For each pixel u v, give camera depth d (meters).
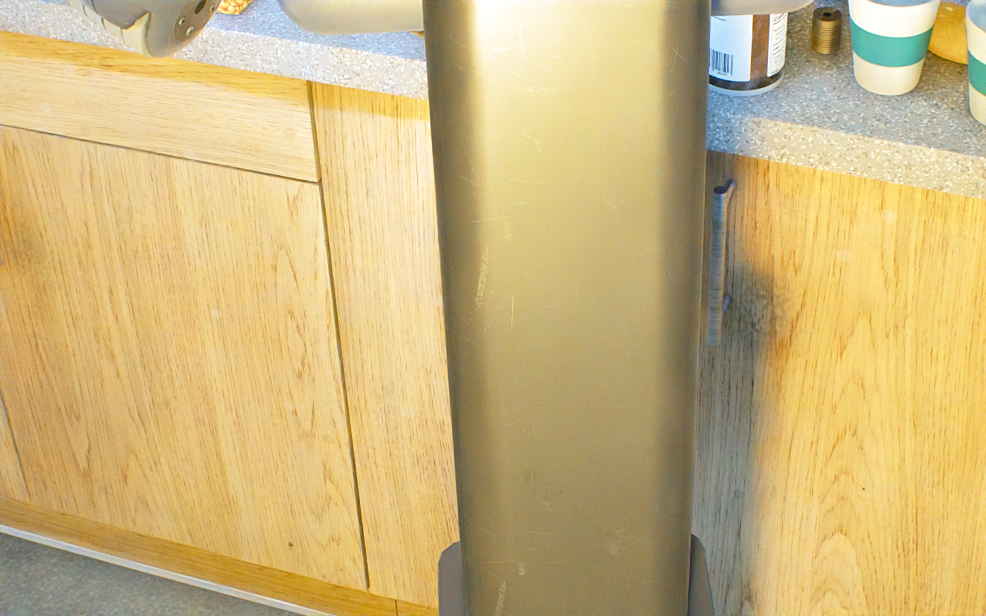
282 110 1.793
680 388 1.017
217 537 2.233
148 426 2.150
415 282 1.870
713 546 1.956
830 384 1.769
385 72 1.671
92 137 1.900
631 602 1.115
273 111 1.797
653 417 1.023
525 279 0.960
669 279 0.965
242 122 1.819
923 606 1.906
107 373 2.118
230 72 1.786
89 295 2.048
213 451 2.137
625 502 1.062
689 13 0.872
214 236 1.926
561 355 0.993
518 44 0.874
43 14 1.766
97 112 1.876
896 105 1.575
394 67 1.664
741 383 1.806
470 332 0.986
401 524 2.102
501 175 0.920
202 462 2.156
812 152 1.569
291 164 1.831
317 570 2.205
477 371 1.001
